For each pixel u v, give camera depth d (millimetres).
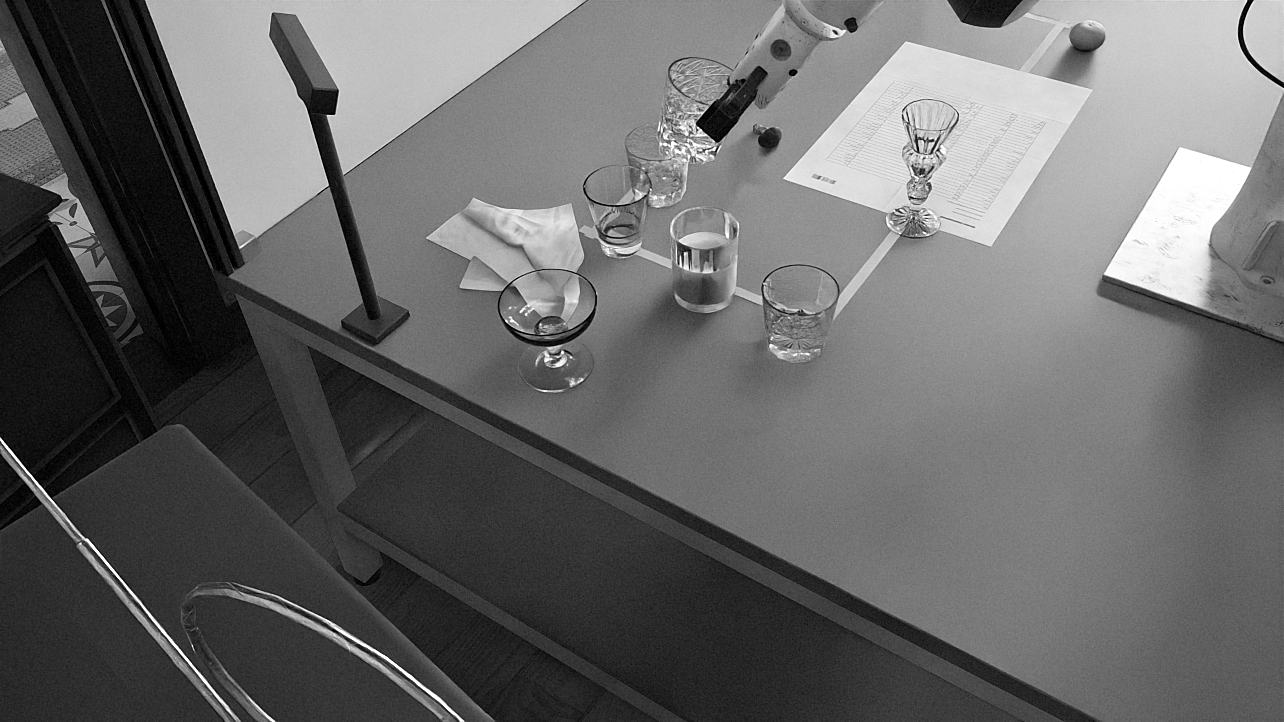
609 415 1275
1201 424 1229
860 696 1537
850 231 1484
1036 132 1621
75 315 1936
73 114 1930
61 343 1937
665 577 1684
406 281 1452
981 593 1092
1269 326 1316
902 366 1309
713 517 1169
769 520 1164
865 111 1677
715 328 1367
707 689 1554
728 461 1221
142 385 2350
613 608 1651
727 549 1197
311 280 1462
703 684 1560
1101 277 1401
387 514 1789
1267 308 1337
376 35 1570
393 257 1487
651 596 1662
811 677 1560
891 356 1321
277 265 1486
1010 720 1504
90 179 2034
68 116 1948
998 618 1072
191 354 2336
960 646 1054
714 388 1297
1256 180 1337
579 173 1600
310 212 1563
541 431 1263
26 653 688
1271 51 1745
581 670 1637
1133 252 1417
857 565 1121
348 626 674
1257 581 1089
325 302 1430
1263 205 1330
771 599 1650
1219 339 1317
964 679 1093
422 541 1749
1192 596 1080
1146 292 1371
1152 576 1098
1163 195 1494
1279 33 1780
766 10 1901
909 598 1092
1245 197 1360
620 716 1787
